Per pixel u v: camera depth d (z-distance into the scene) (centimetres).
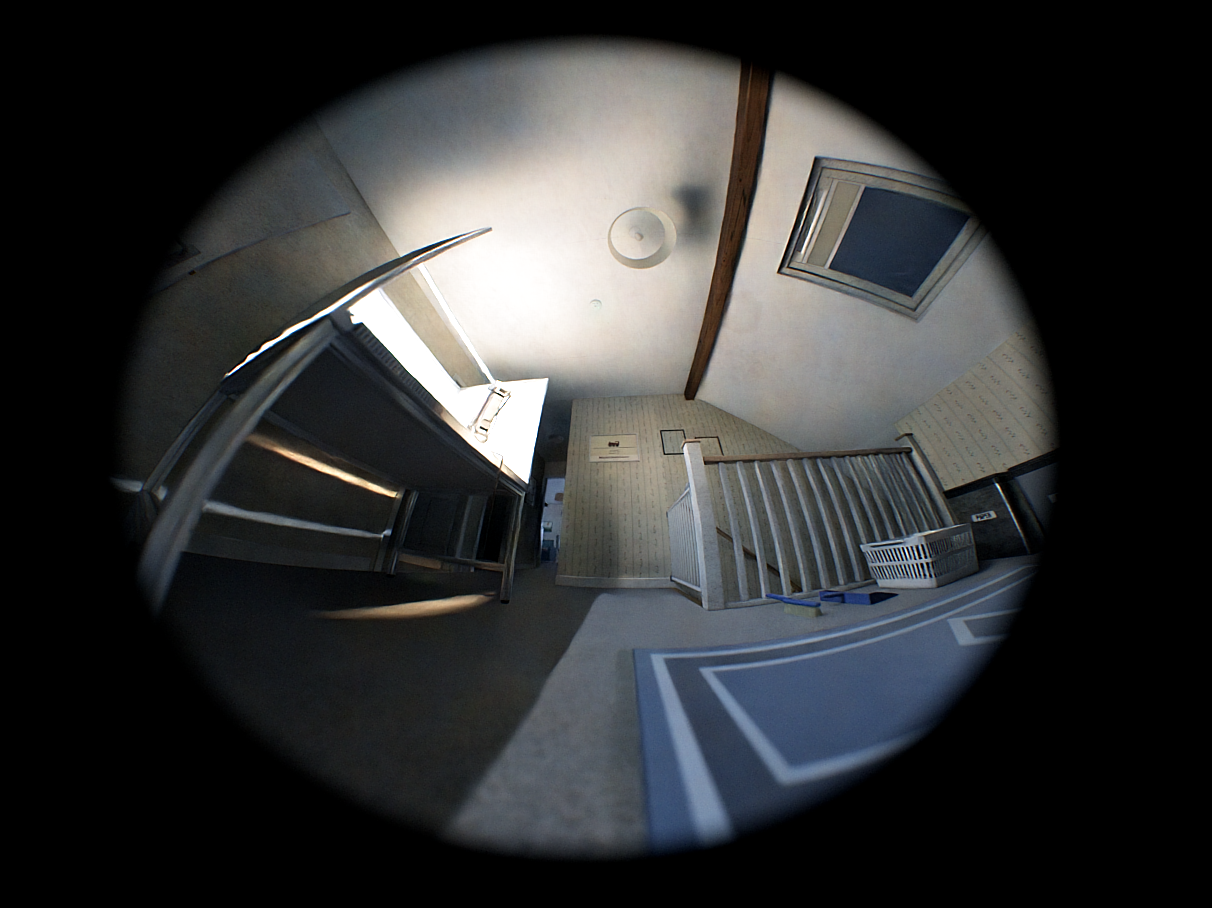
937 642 17.3
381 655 30.7
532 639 55.7
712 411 258.1
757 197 81.5
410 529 214.1
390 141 56.0
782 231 89.7
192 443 39.1
